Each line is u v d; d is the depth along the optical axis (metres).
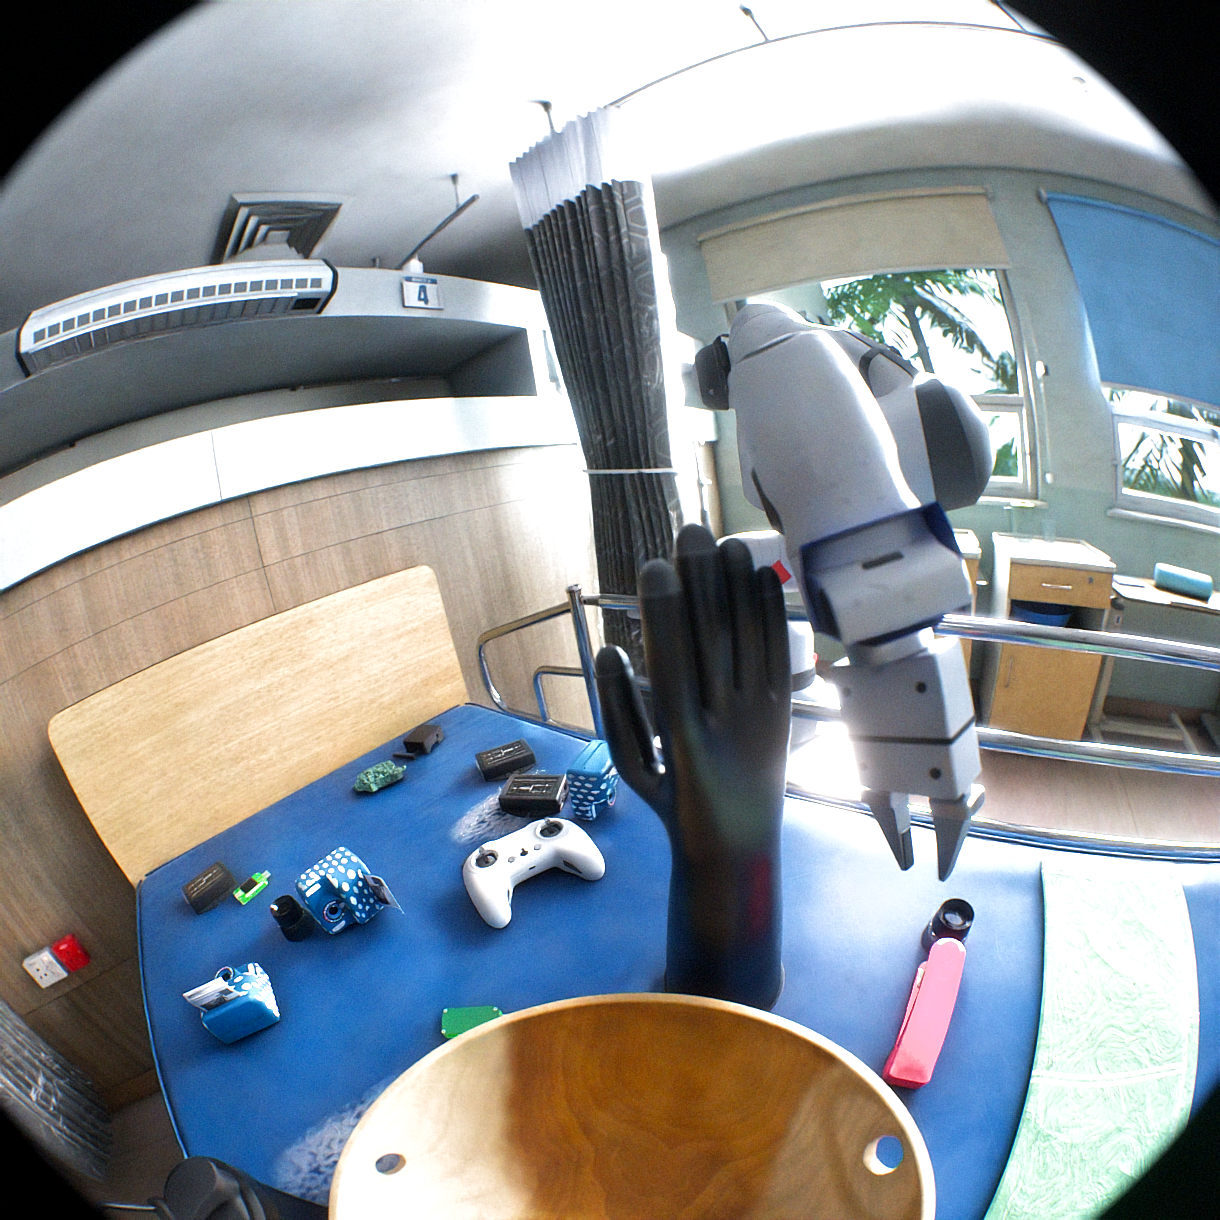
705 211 1.717
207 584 0.754
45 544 0.415
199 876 0.493
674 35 0.477
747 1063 0.218
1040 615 1.230
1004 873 0.350
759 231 1.613
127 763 0.547
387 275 0.886
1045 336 1.030
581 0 0.317
